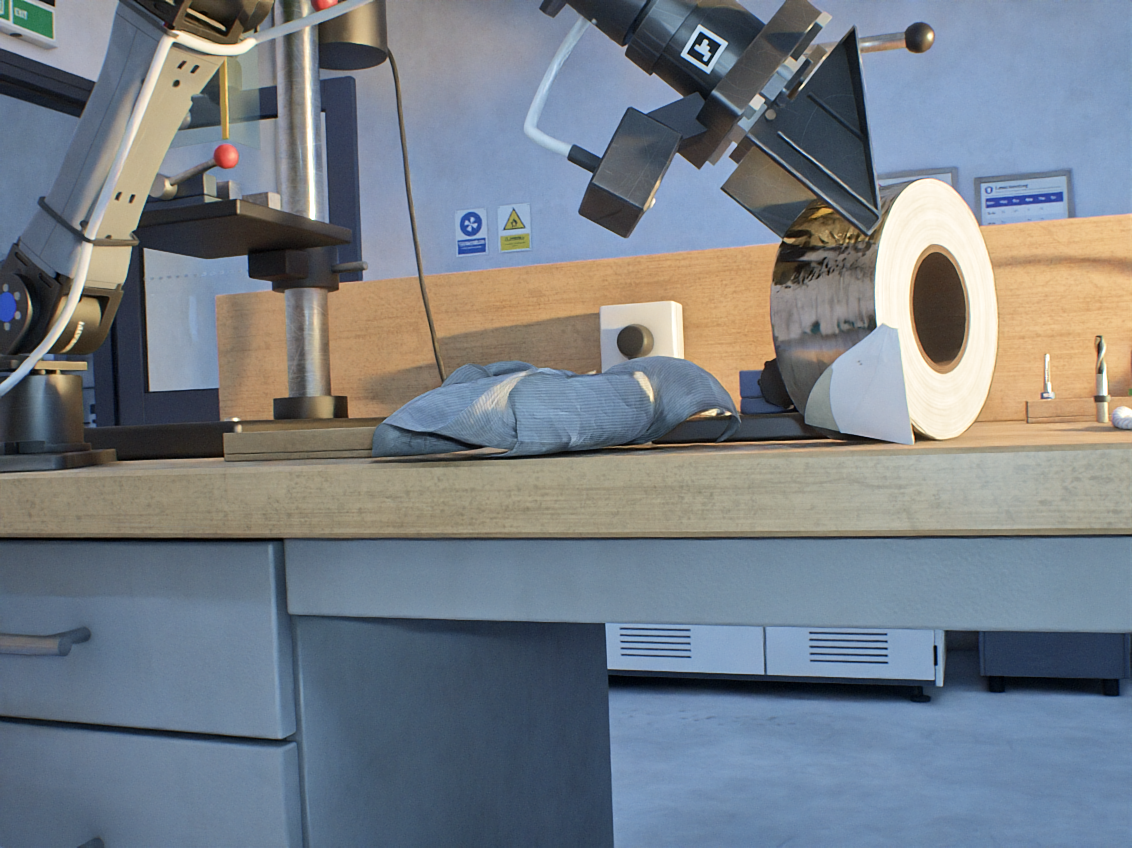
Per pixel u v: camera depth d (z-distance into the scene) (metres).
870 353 0.558
